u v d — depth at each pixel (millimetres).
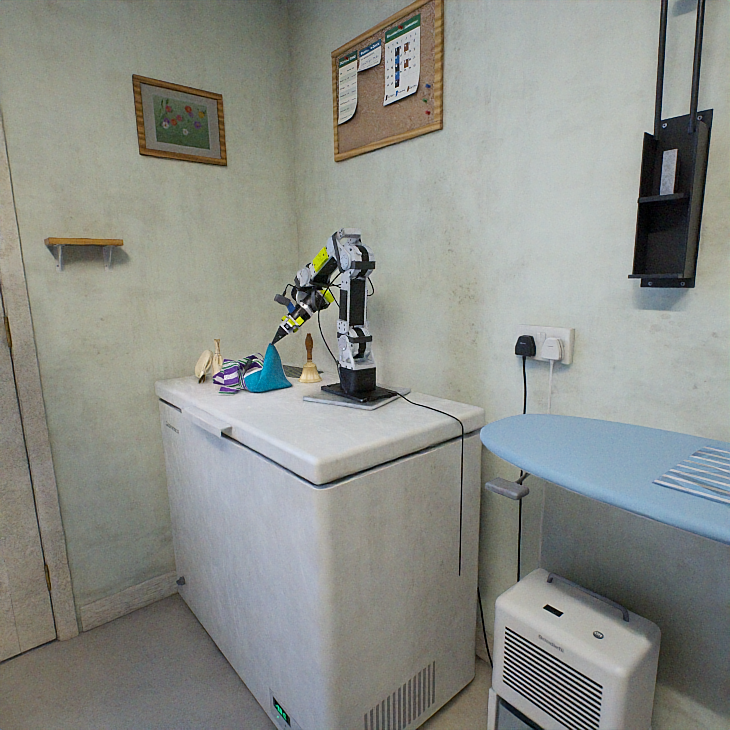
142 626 1678
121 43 1503
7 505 1475
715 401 951
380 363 1711
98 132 1496
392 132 1500
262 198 1880
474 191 1313
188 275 1735
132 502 1714
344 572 1001
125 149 1550
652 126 969
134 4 1511
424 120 1397
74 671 1488
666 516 643
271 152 1878
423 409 1248
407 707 1206
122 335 1620
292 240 1991
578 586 1105
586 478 746
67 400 1540
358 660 1065
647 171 956
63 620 1604
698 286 947
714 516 623
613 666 918
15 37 1336
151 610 1759
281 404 1322
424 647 1219
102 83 1485
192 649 1570
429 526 1165
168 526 1812
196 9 1631
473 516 1282
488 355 1352
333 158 1755
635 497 680
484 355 1363
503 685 1128
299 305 1521
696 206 907
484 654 1499
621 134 1015
